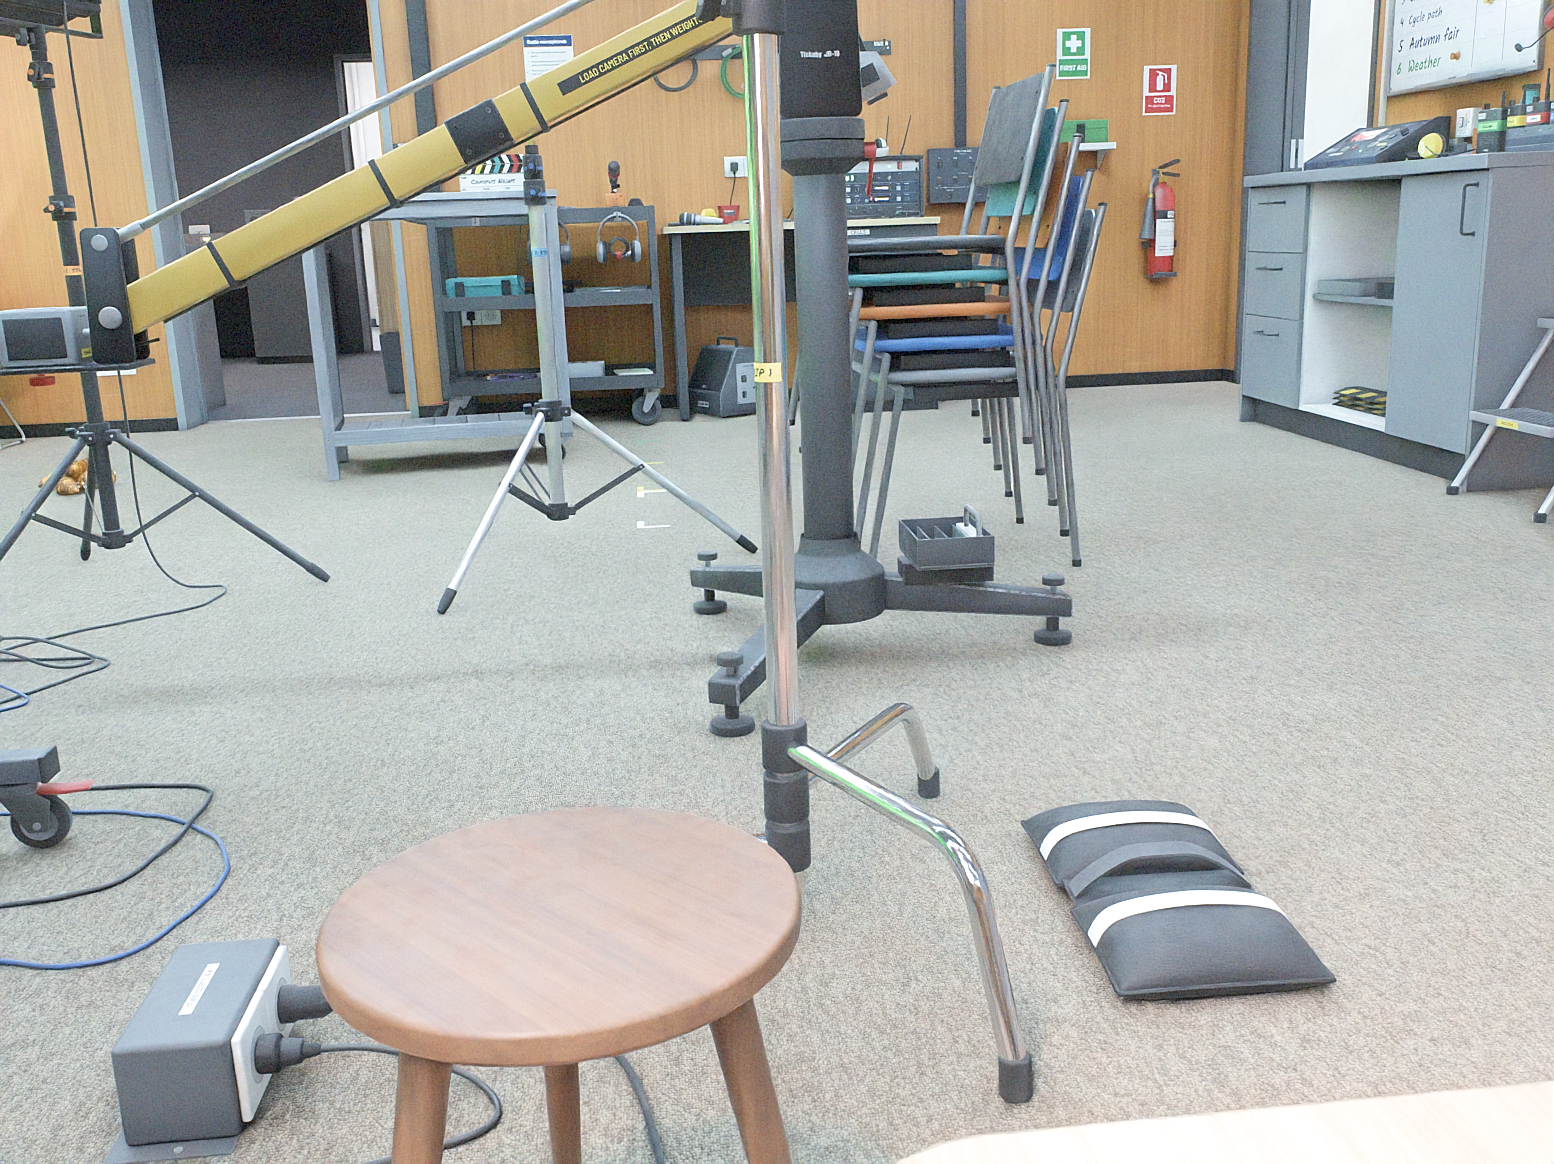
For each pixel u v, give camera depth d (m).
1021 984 1.442
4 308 5.978
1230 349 6.491
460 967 0.798
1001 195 3.286
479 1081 1.292
